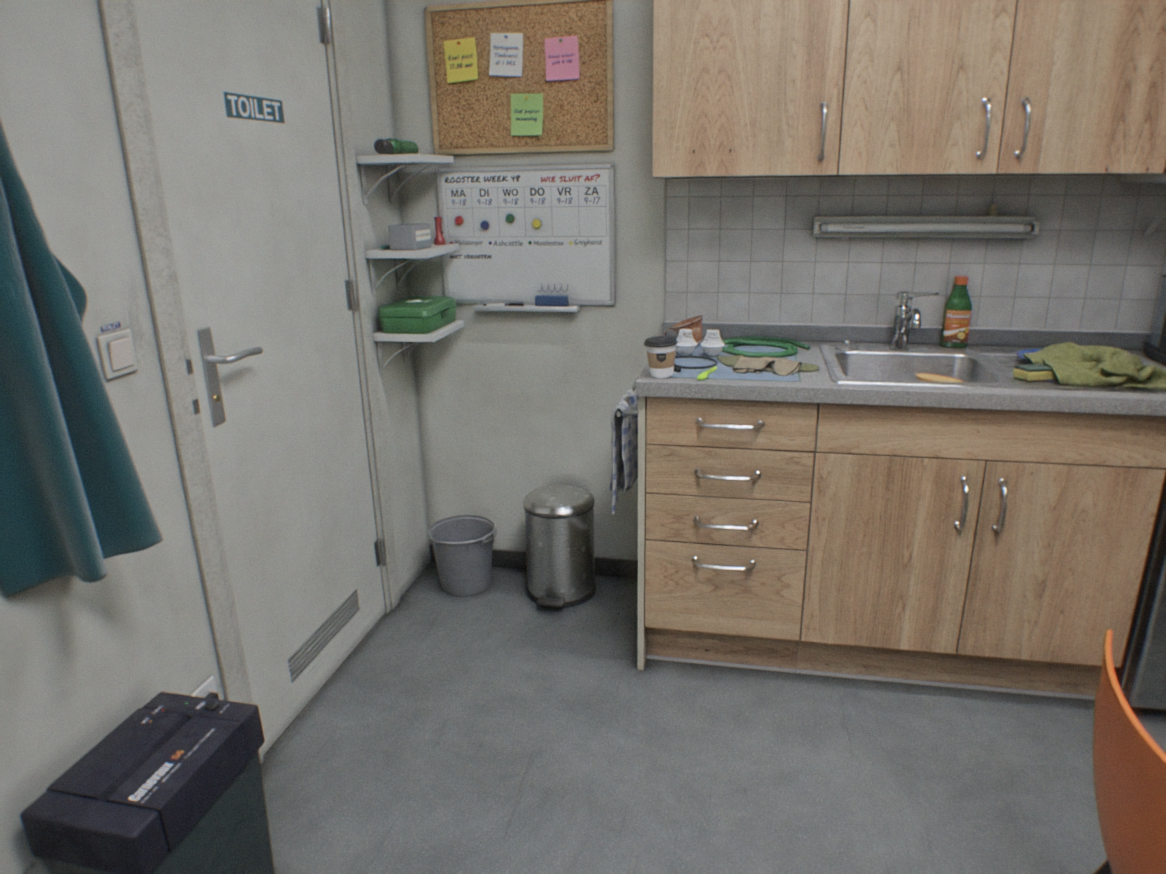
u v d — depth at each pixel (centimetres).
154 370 159.5
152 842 127.1
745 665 238.3
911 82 198.8
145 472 158.3
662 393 206.5
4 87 123.1
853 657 230.5
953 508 204.4
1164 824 85.6
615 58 240.7
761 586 222.2
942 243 237.5
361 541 252.3
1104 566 201.1
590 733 211.5
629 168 250.0
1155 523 201.5
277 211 198.9
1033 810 181.4
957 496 203.2
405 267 274.5
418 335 248.6
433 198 265.7
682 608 229.4
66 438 122.9
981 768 195.1
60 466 122.0
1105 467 193.5
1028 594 207.5
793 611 222.6
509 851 174.0
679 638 240.1
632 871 168.3
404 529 284.0
